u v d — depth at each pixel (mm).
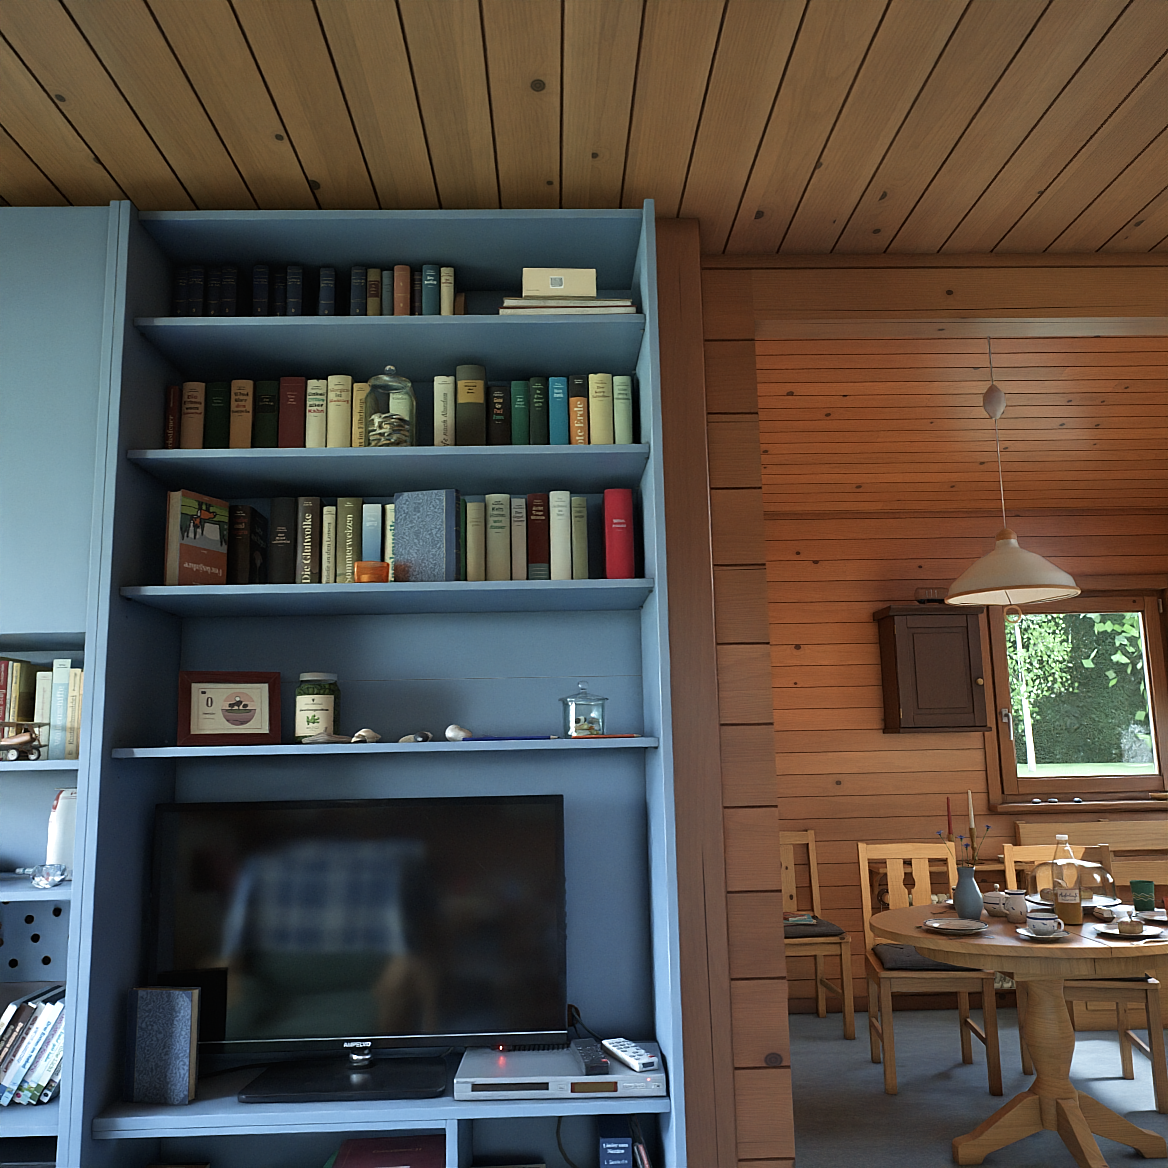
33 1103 1773
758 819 2145
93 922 1696
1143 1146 3167
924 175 2032
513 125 1841
